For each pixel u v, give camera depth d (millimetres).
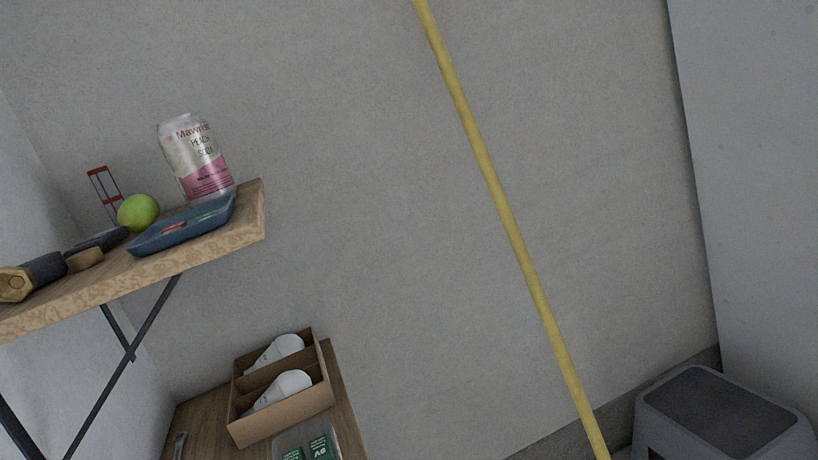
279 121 828
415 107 890
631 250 1096
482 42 900
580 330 1101
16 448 456
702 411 991
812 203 838
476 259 989
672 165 1081
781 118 832
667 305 1161
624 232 1081
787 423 899
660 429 1012
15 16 694
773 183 893
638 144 1044
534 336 1069
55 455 505
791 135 827
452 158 930
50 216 702
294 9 799
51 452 501
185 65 770
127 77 751
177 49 763
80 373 615
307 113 838
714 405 995
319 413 701
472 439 1078
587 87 981
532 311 1054
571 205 1027
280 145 837
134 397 730
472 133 809
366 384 976
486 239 986
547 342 1082
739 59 862
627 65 997
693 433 950
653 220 1097
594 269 1078
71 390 581
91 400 614
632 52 994
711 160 1005
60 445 520
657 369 1195
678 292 1163
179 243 449
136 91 758
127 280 409
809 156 812
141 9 738
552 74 953
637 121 1031
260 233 432
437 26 871
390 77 866
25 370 514
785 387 1048
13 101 715
